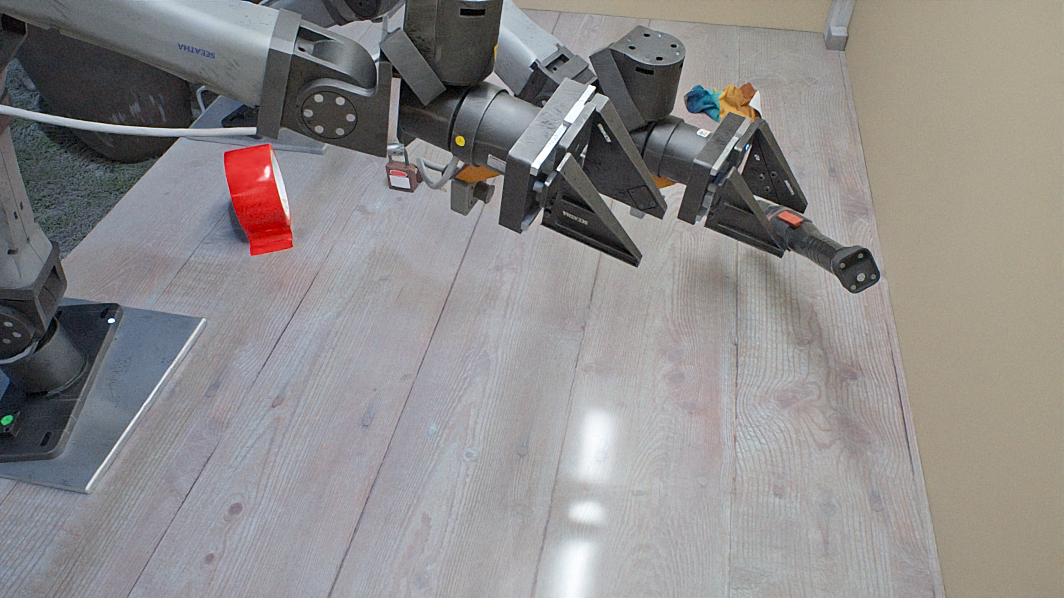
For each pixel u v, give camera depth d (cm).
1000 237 56.4
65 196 221.4
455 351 74.8
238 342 76.0
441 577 58.5
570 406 69.9
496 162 52.0
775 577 58.3
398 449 66.8
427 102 49.8
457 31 47.0
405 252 85.3
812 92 108.9
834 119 103.8
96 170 231.2
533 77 72.4
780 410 69.4
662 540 60.5
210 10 46.4
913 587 57.6
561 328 76.9
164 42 45.9
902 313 75.2
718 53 117.5
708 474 64.7
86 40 46.2
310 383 72.2
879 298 79.4
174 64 47.1
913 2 85.9
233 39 46.4
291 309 79.2
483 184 58.7
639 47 65.6
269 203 82.1
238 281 82.3
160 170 97.0
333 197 92.6
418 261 84.2
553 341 75.6
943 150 70.3
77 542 60.9
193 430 68.5
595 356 74.2
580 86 52.9
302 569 59.1
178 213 90.7
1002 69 60.1
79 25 44.7
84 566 59.5
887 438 67.1
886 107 90.7
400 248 85.8
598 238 52.9
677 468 65.2
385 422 68.9
